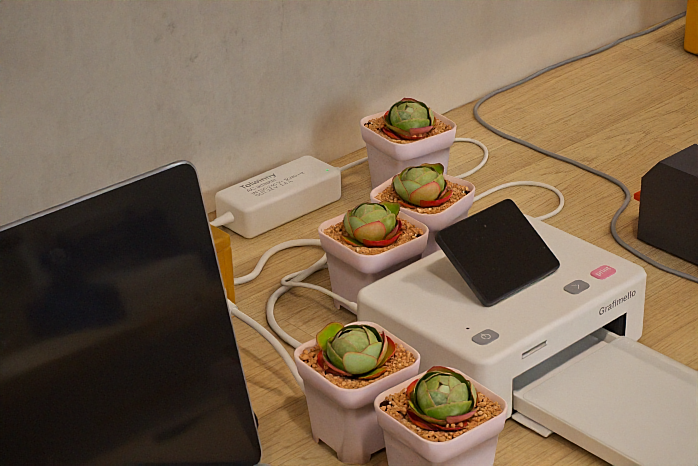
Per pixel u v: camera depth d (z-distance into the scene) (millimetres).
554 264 1160
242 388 1038
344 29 1432
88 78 1256
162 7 1282
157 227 983
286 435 1101
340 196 1404
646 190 1301
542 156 1473
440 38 1525
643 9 1737
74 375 959
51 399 951
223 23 1332
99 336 966
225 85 1358
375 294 1144
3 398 931
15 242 924
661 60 1665
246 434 1045
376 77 1483
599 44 1704
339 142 1480
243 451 1045
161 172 980
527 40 1618
